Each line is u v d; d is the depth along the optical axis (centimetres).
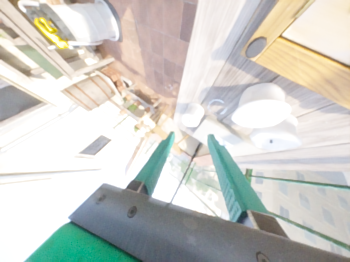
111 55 152.9
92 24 84.3
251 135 20.1
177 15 65.3
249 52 12.5
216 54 17.7
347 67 10.1
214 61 18.8
